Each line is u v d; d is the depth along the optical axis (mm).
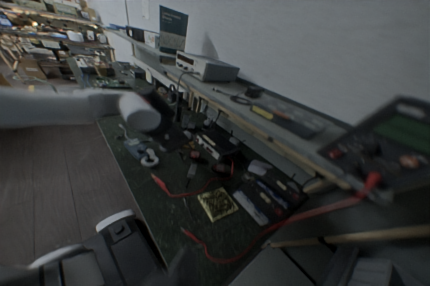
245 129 661
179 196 469
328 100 479
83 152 1322
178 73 605
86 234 856
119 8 1493
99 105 300
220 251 372
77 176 1128
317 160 297
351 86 426
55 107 224
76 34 1955
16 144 1236
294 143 325
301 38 473
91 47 2107
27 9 1756
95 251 694
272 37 535
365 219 522
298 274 794
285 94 573
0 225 805
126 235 740
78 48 2027
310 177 618
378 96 394
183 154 633
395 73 360
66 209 936
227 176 586
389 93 378
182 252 174
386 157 221
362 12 364
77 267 340
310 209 673
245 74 675
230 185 552
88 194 1039
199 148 690
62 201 967
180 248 358
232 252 376
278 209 413
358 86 416
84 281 329
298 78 520
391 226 473
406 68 346
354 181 262
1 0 1717
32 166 1113
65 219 892
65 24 2068
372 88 397
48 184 1034
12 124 214
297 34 477
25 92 212
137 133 678
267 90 623
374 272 431
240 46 643
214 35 727
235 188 546
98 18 2233
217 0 647
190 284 130
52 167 1142
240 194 473
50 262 337
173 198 459
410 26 322
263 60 590
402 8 322
